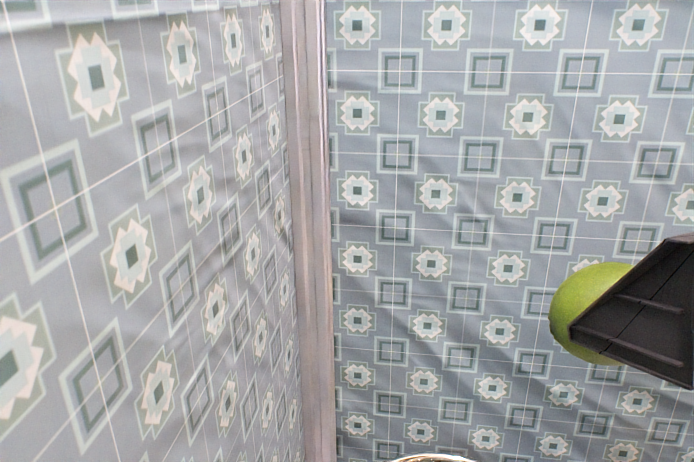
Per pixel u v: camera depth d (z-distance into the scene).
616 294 0.272
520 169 0.444
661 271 0.251
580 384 0.522
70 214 0.173
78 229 0.177
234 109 0.314
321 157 0.436
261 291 0.387
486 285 0.493
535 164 0.441
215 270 0.298
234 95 0.313
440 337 0.524
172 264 0.246
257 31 0.347
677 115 0.409
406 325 0.525
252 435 0.384
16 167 0.149
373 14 0.412
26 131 0.152
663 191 0.434
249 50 0.334
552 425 0.548
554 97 0.417
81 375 0.183
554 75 0.411
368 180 0.469
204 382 0.291
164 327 0.241
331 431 0.563
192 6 0.252
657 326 0.257
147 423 0.231
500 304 0.499
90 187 0.183
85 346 0.185
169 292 0.245
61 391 0.173
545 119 0.425
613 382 0.515
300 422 0.547
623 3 0.384
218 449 0.318
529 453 0.567
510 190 0.453
